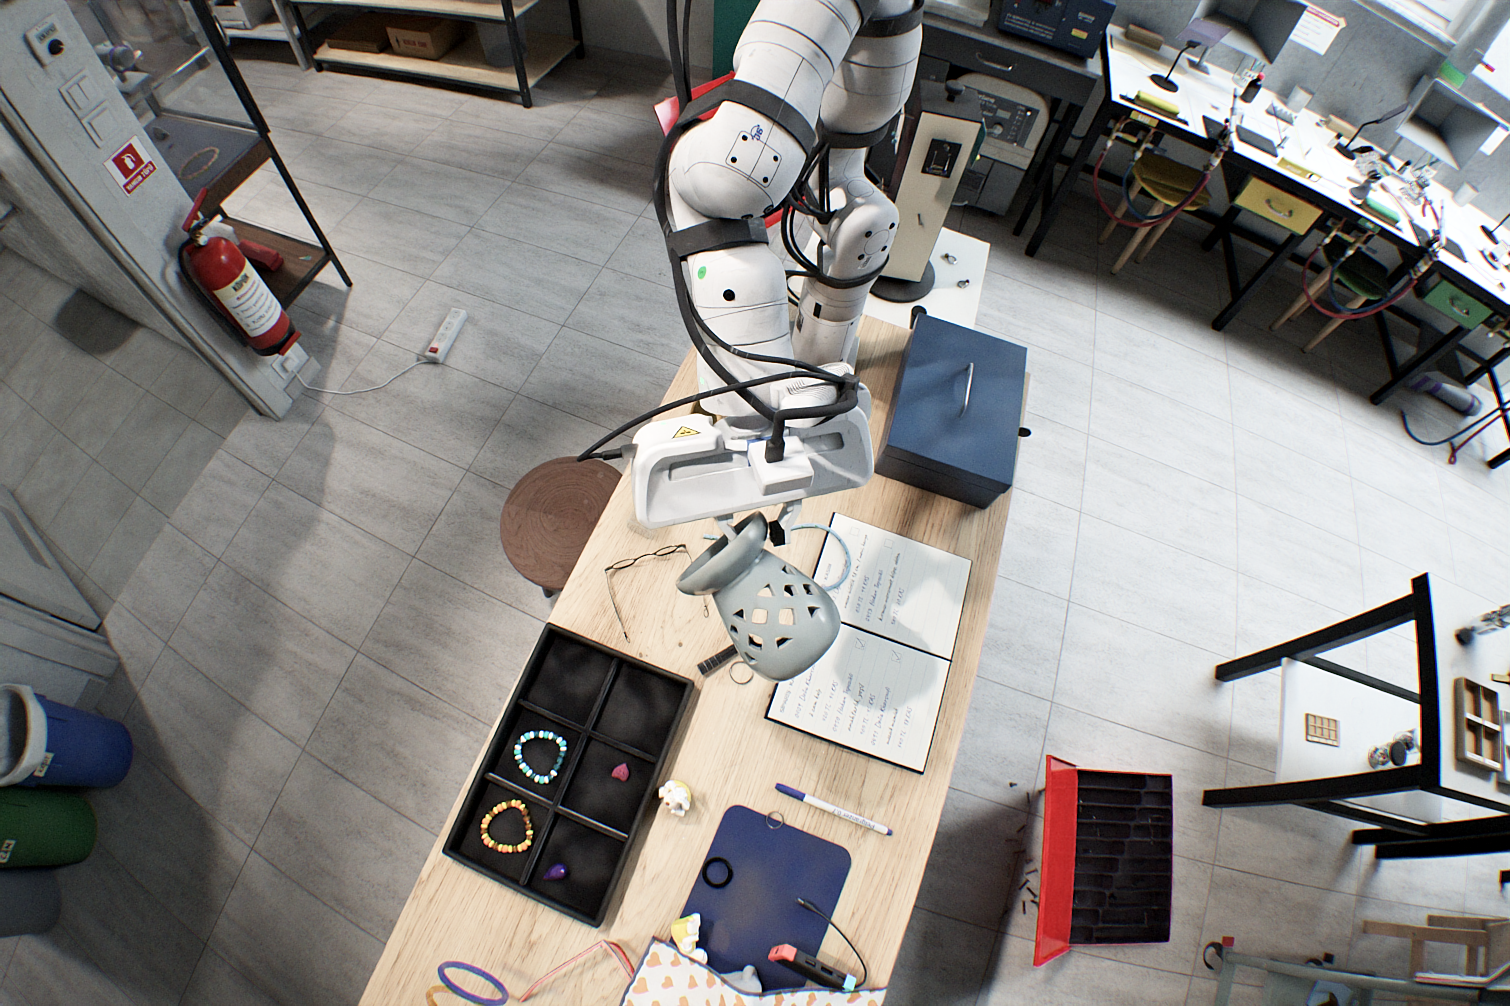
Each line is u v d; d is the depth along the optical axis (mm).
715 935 611
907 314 1222
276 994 1128
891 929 617
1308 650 1270
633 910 625
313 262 2074
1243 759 1473
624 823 666
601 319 2192
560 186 2550
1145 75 1835
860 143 633
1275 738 1497
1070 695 1588
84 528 1710
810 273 791
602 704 734
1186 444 2006
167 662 1526
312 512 1793
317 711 1504
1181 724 1535
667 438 468
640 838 666
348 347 2110
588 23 2942
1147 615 1700
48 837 1077
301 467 1868
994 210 2469
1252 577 1757
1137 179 2076
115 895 1177
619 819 668
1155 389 2122
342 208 2486
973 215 2543
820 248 782
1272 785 1199
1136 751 1504
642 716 729
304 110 2898
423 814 1399
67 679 1334
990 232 2494
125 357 2074
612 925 615
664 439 466
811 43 377
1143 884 1322
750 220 441
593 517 1339
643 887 638
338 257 2335
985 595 822
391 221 2440
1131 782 1461
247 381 1762
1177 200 2004
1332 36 1632
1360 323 2386
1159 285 2398
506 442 1938
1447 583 938
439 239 2385
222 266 1407
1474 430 2101
